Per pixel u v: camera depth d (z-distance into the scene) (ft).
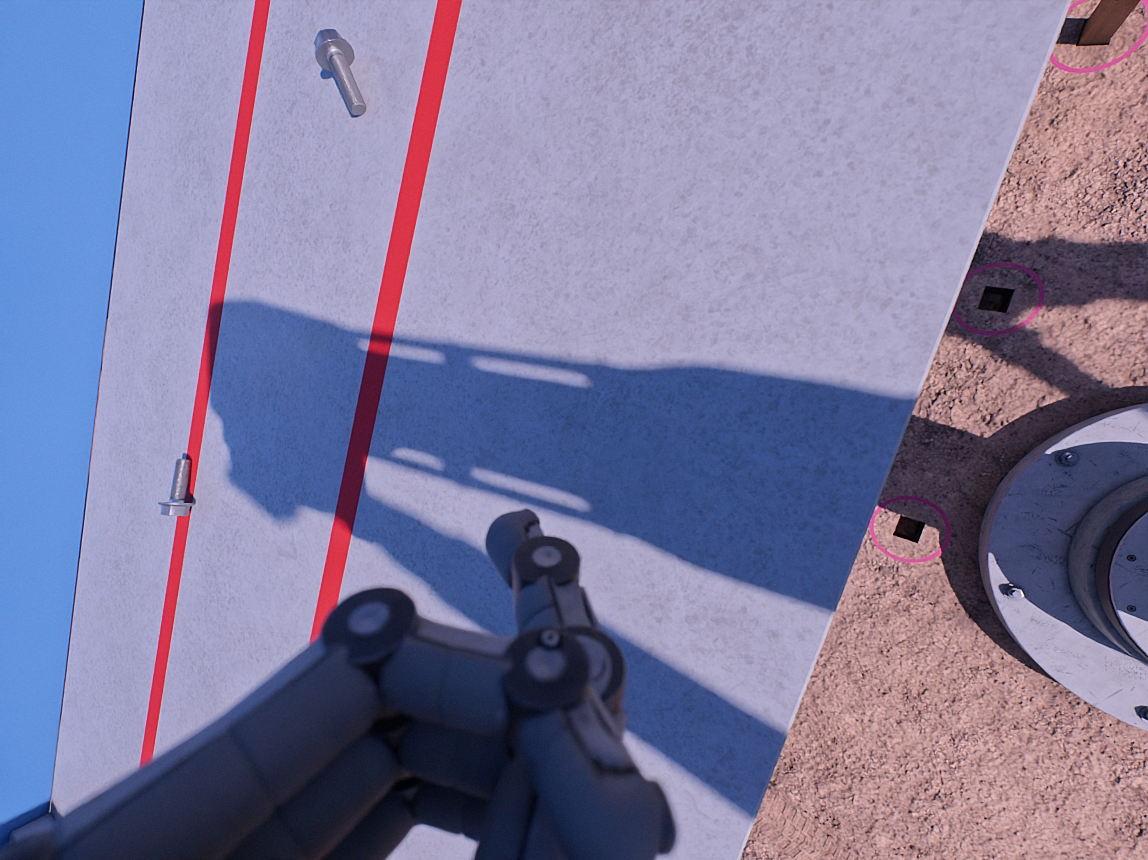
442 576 1.065
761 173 0.759
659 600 0.848
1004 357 2.575
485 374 1.002
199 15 1.432
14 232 1.480
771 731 0.771
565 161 0.910
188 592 1.529
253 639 1.381
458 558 1.044
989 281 2.596
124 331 1.675
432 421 1.068
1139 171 2.337
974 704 2.664
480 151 0.996
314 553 1.255
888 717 2.844
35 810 2.006
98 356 1.739
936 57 0.658
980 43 0.637
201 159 1.444
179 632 1.558
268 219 1.309
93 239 1.636
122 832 0.172
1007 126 0.627
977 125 0.641
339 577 1.213
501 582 0.996
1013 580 2.454
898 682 2.819
